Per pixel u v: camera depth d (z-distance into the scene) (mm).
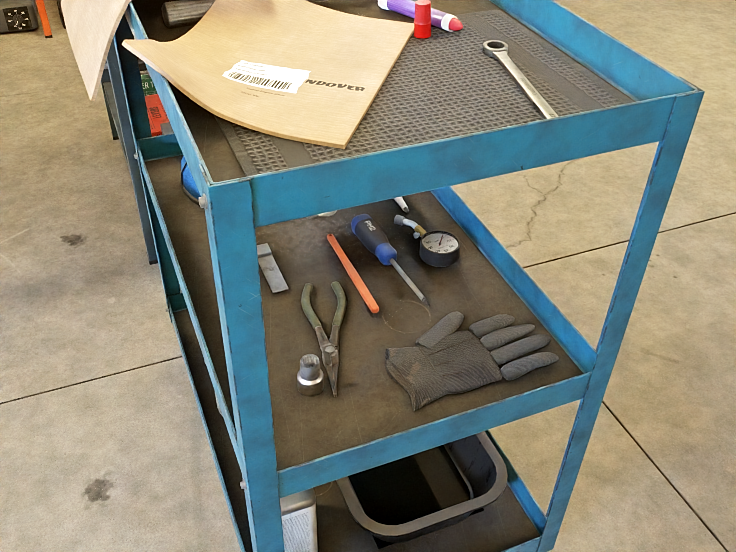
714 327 1666
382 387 885
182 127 590
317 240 1103
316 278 1037
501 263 1047
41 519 1267
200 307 986
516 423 1447
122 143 1867
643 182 2121
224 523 1269
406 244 1100
